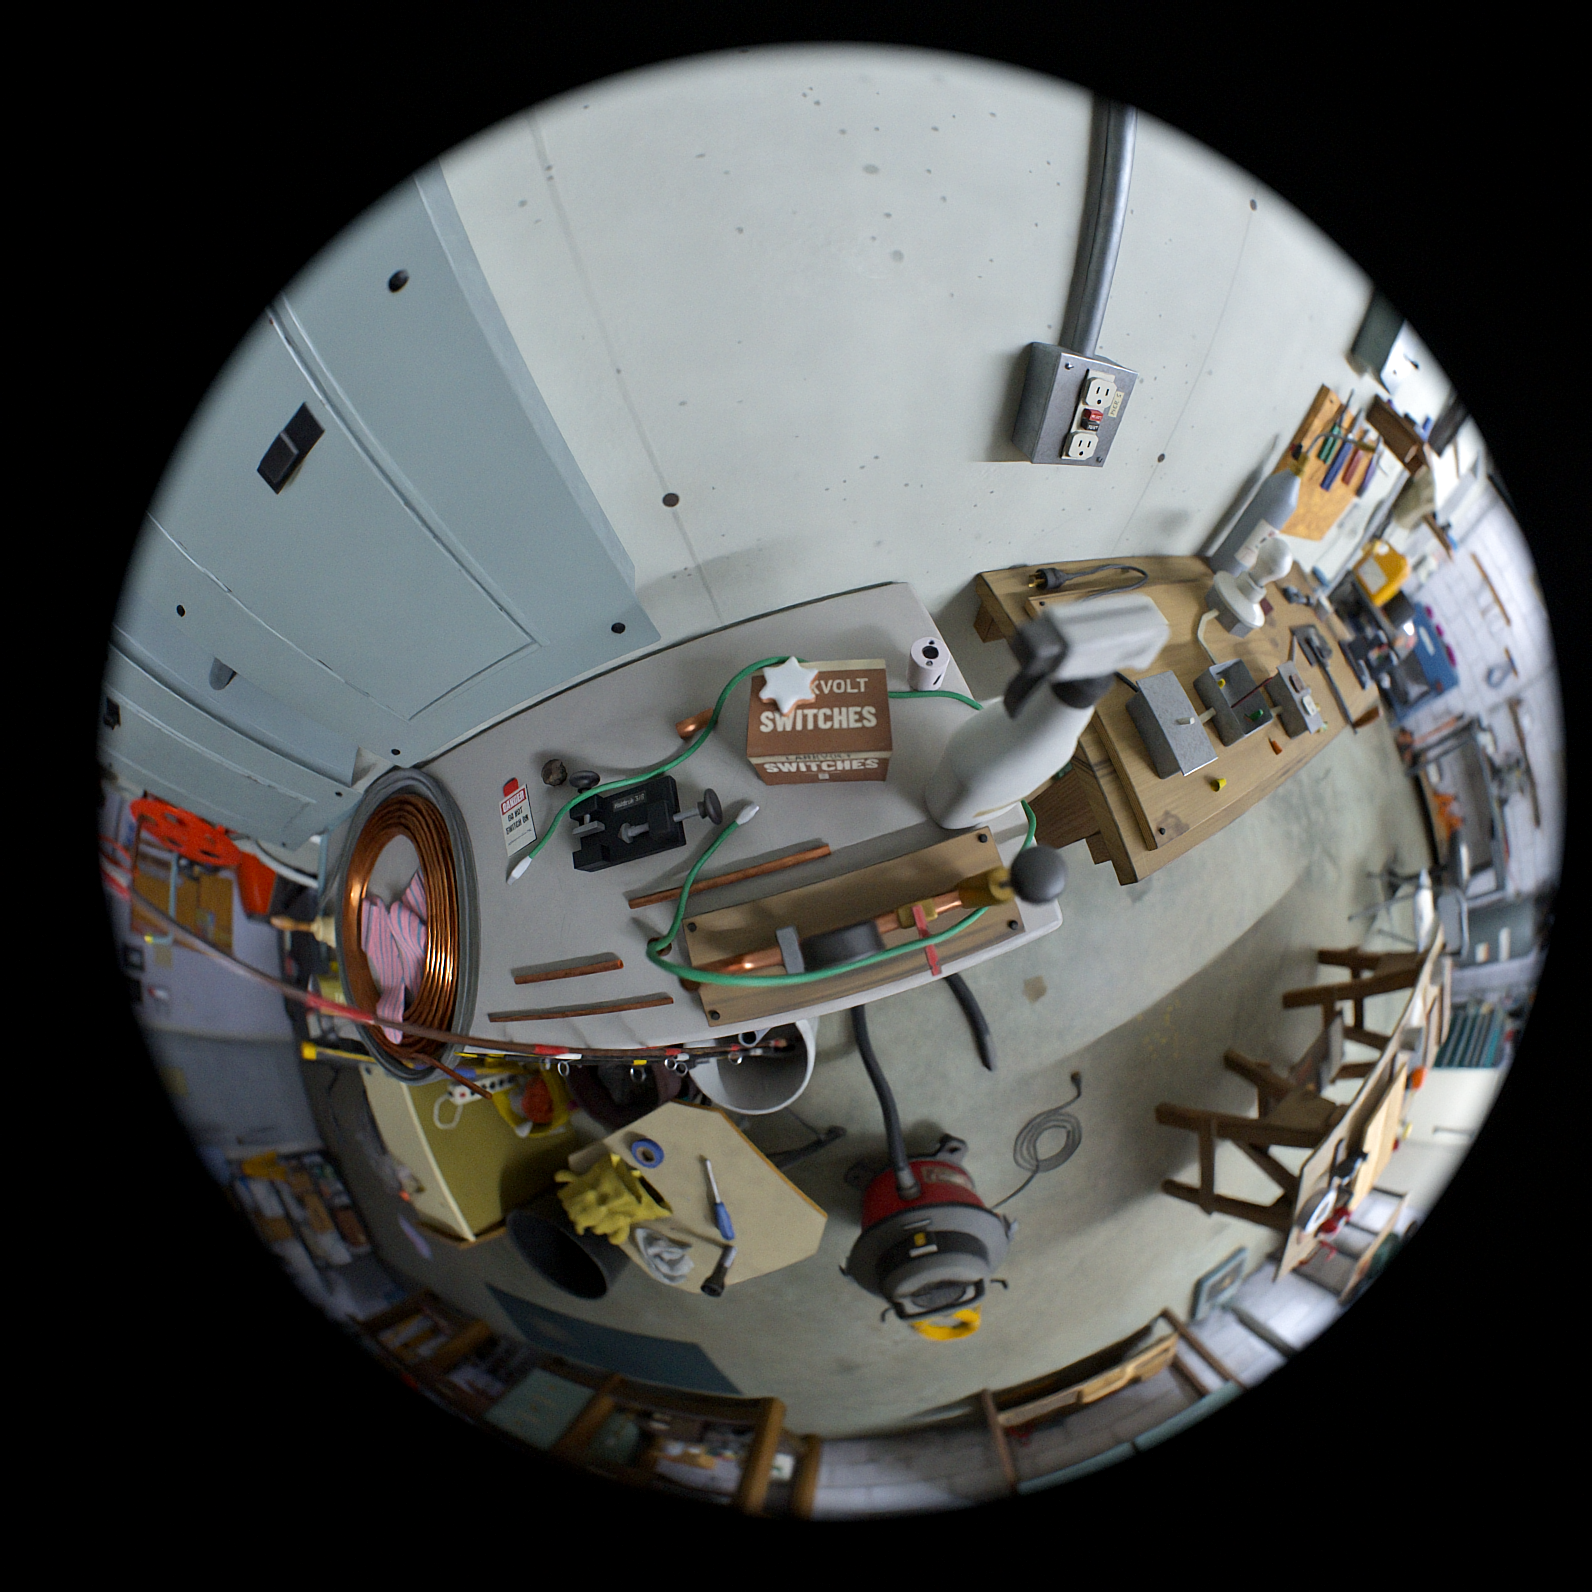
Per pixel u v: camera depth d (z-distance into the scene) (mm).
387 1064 259
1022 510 402
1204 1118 654
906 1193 663
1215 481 341
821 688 333
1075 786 469
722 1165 518
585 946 347
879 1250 539
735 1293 720
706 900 357
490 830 395
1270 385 148
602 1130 992
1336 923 932
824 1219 470
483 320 73
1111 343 182
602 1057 311
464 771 426
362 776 395
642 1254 396
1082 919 1152
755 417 247
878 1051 1077
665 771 398
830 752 315
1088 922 1147
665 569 367
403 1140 408
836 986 310
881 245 118
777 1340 597
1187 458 310
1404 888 823
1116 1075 954
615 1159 504
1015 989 1104
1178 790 362
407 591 169
